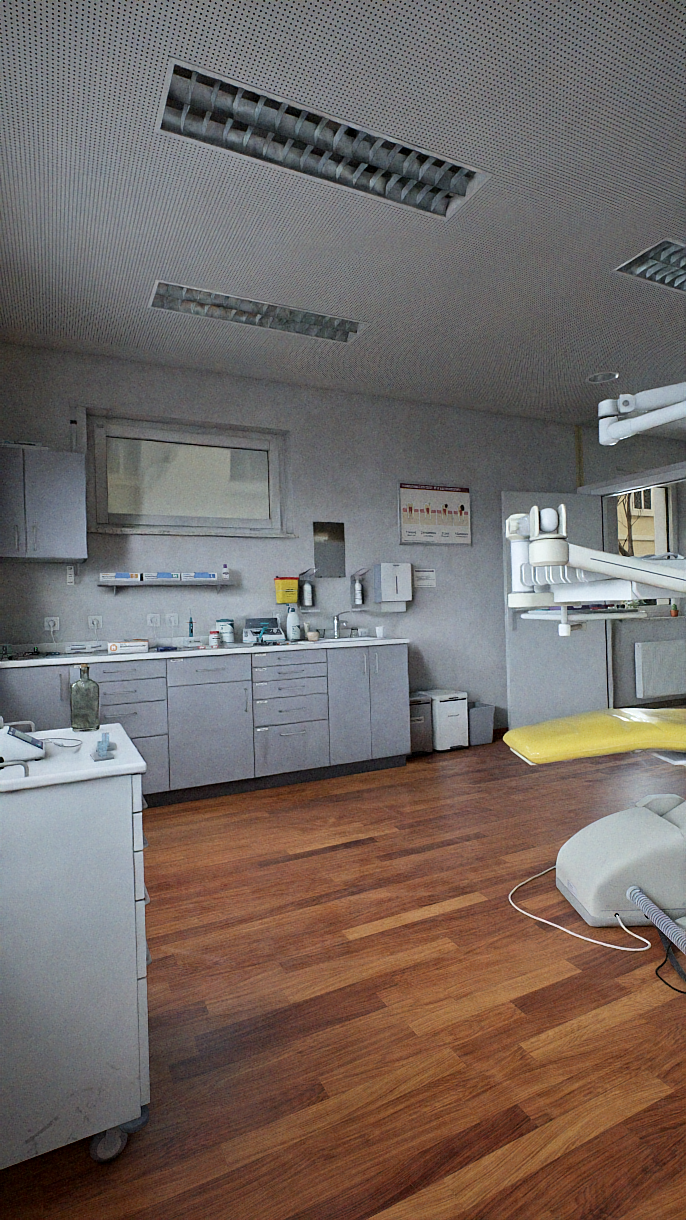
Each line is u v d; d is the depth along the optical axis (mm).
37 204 2420
